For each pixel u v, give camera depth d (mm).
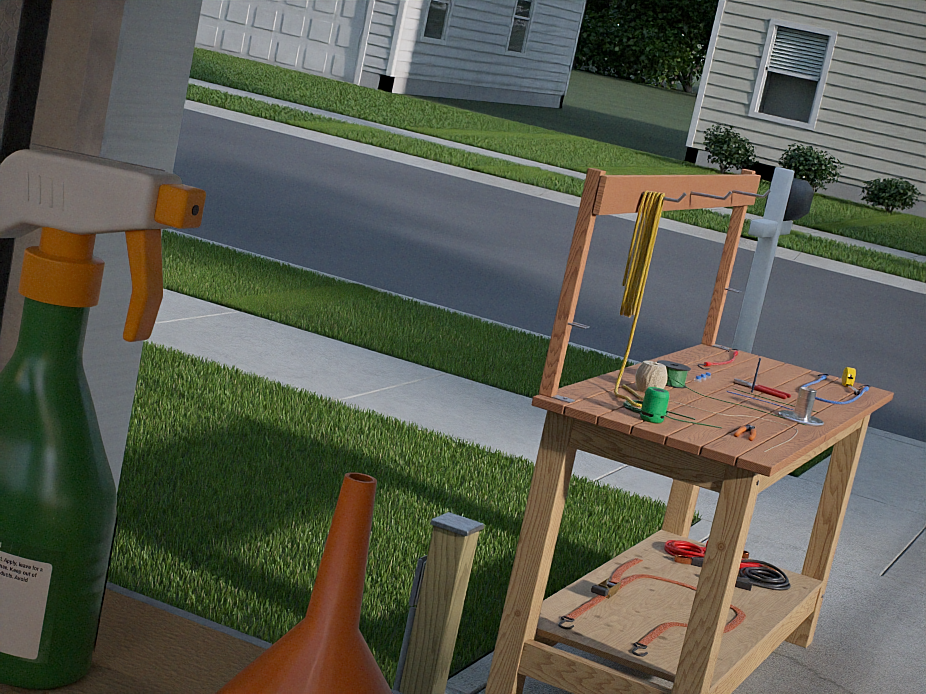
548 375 4554
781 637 5362
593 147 28183
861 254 19745
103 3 2035
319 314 9726
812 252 18931
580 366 9833
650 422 4512
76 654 746
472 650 5111
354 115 24607
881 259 19639
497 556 6095
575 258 4493
